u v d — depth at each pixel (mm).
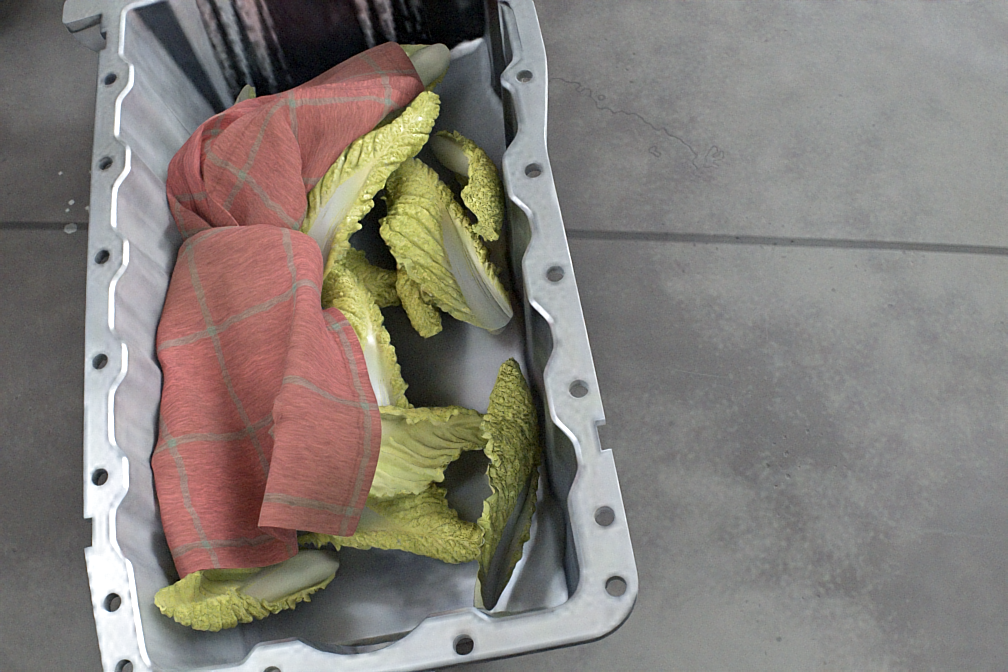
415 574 584
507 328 619
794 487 625
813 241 702
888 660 578
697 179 725
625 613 446
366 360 585
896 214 712
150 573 501
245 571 563
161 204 617
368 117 612
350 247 662
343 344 580
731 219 710
